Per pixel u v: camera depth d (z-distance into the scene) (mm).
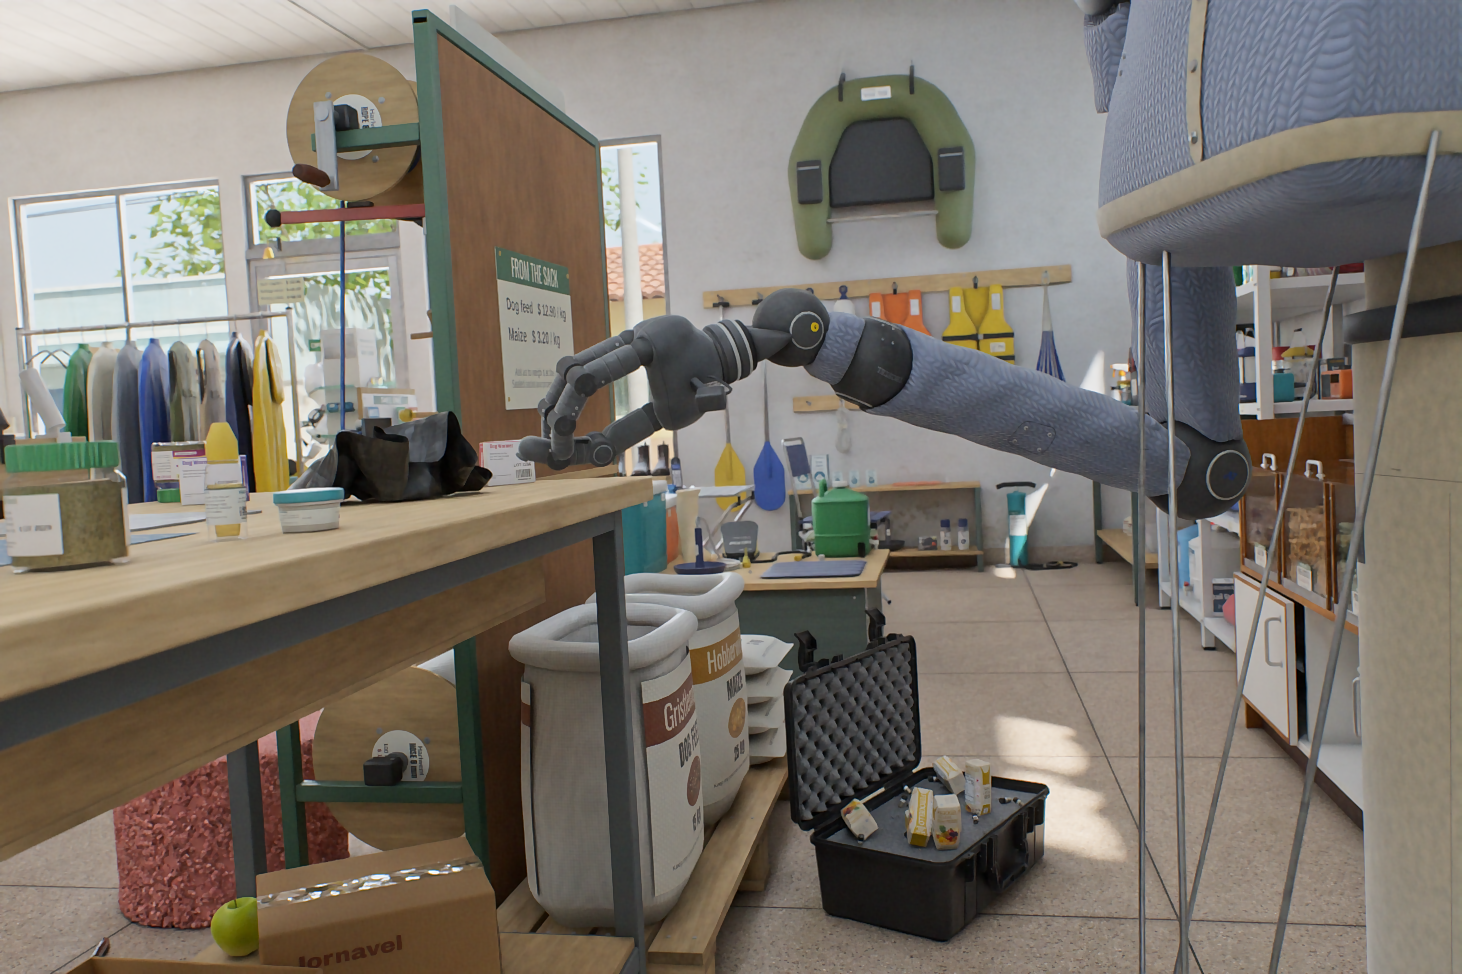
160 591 650
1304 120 806
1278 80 826
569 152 2606
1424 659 1040
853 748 2381
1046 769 2999
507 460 1655
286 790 2046
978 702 3712
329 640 1100
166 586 657
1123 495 6746
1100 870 2339
